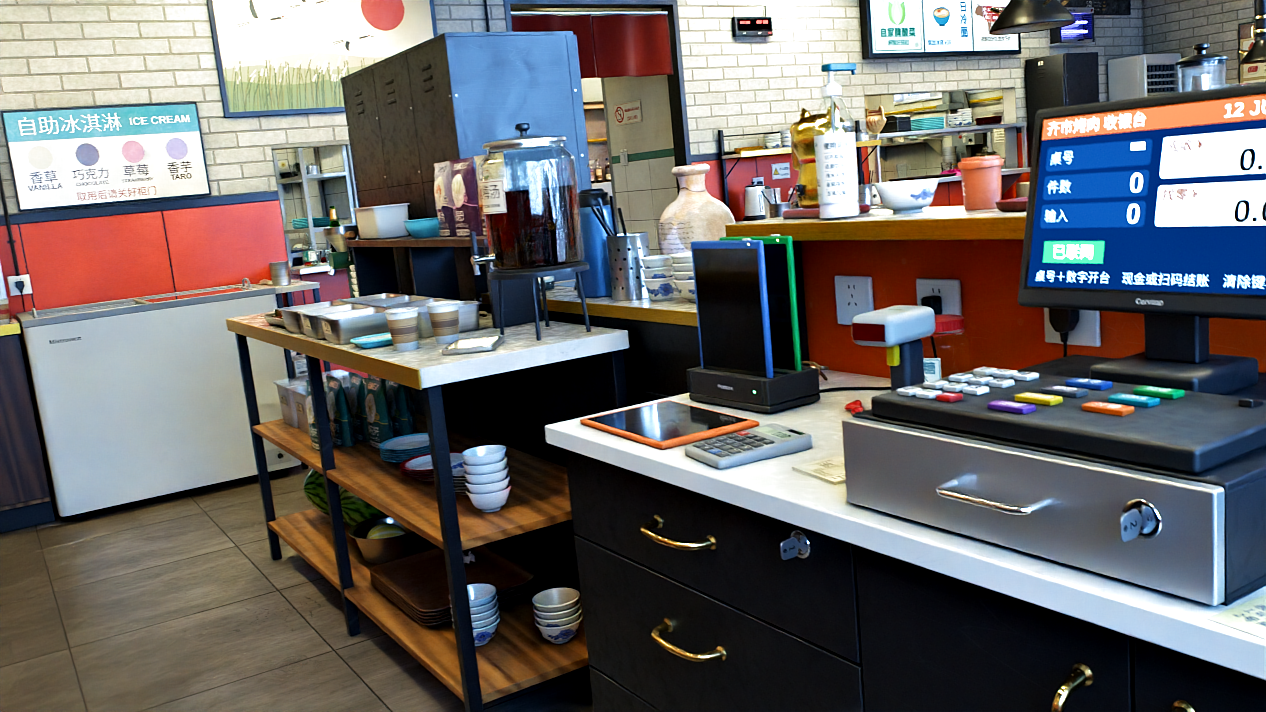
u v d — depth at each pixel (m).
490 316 2.860
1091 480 0.896
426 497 2.530
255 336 3.235
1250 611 0.816
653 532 1.454
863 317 1.340
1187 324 1.094
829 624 1.231
